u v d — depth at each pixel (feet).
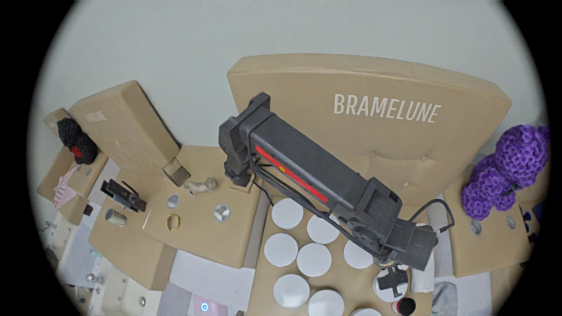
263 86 1.260
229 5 1.067
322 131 1.499
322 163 0.763
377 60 1.151
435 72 1.028
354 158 1.706
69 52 1.291
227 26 1.213
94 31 1.125
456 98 0.975
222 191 2.167
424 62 1.145
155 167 2.739
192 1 1.030
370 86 1.109
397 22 0.972
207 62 1.511
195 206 2.075
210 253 1.724
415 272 1.593
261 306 1.742
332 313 1.463
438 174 1.625
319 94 1.233
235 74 1.222
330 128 1.457
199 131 2.417
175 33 1.262
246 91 1.311
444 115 1.106
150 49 1.392
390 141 1.434
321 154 0.782
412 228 0.702
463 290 1.620
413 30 0.978
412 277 1.607
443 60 1.070
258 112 0.843
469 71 1.042
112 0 0.896
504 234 1.244
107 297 2.118
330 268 1.957
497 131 1.602
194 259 2.517
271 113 0.836
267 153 0.806
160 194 2.223
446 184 1.739
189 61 1.510
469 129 1.115
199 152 2.593
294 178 0.825
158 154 2.331
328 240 1.968
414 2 0.816
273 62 1.223
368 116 1.290
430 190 1.875
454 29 0.844
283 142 0.786
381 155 1.624
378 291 1.528
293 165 0.750
